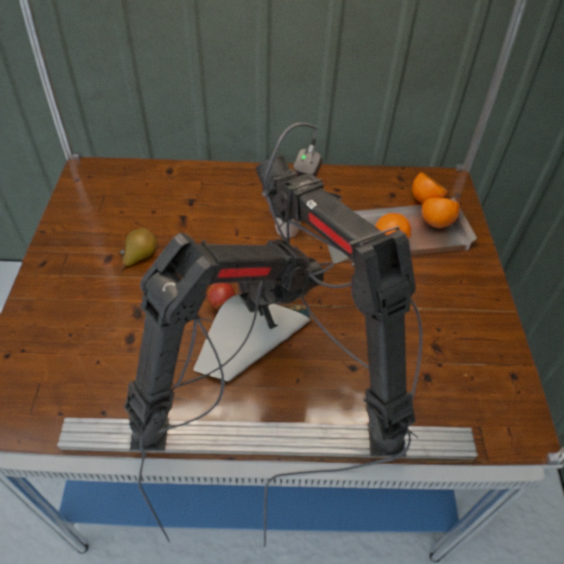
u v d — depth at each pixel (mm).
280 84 1831
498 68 1384
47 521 1440
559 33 1649
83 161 1632
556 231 2070
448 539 1608
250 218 1489
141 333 1227
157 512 1606
